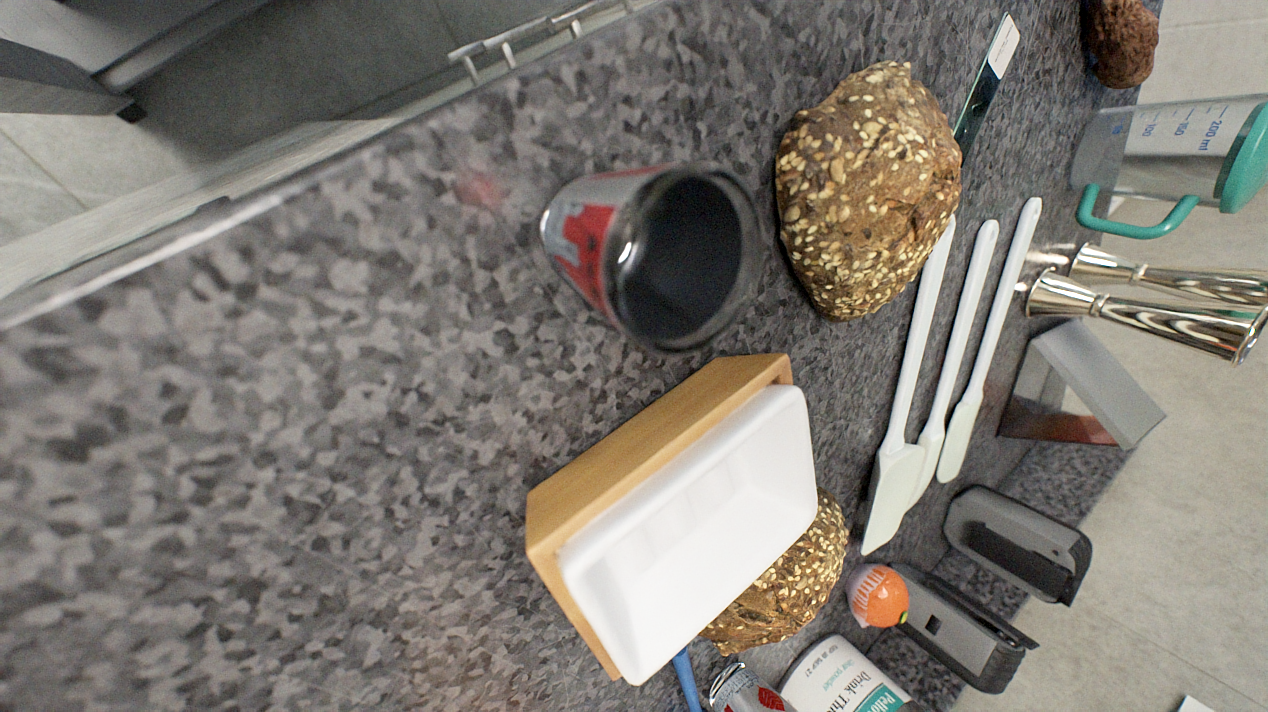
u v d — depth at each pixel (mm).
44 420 115
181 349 124
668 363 220
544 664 240
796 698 403
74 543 125
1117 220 913
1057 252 450
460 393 169
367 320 145
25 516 119
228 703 160
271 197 124
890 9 225
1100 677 471
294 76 803
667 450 182
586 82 158
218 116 770
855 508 387
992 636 402
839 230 214
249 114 788
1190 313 374
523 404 185
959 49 265
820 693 397
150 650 143
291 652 166
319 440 148
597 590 175
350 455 155
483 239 156
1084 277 478
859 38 220
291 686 170
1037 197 386
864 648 516
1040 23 301
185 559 140
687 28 172
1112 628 494
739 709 326
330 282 137
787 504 240
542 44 840
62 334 112
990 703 480
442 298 155
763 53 194
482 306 163
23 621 125
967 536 510
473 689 218
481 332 166
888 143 208
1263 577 489
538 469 199
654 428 197
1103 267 467
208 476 136
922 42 246
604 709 282
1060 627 506
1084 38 339
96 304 113
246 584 151
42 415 114
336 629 172
